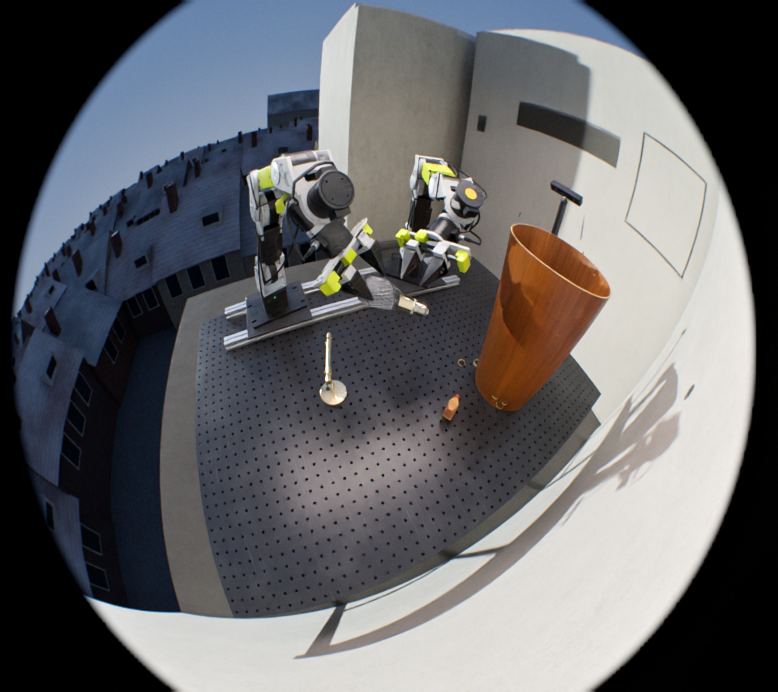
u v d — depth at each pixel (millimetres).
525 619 149
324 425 569
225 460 466
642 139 457
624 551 112
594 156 912
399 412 596
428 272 455
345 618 511
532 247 511
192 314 1846
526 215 1734
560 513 475
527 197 1653
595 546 184
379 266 453
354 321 785
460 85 1755
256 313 715
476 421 589
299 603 299
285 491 449
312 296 854
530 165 1485
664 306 756
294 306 744
